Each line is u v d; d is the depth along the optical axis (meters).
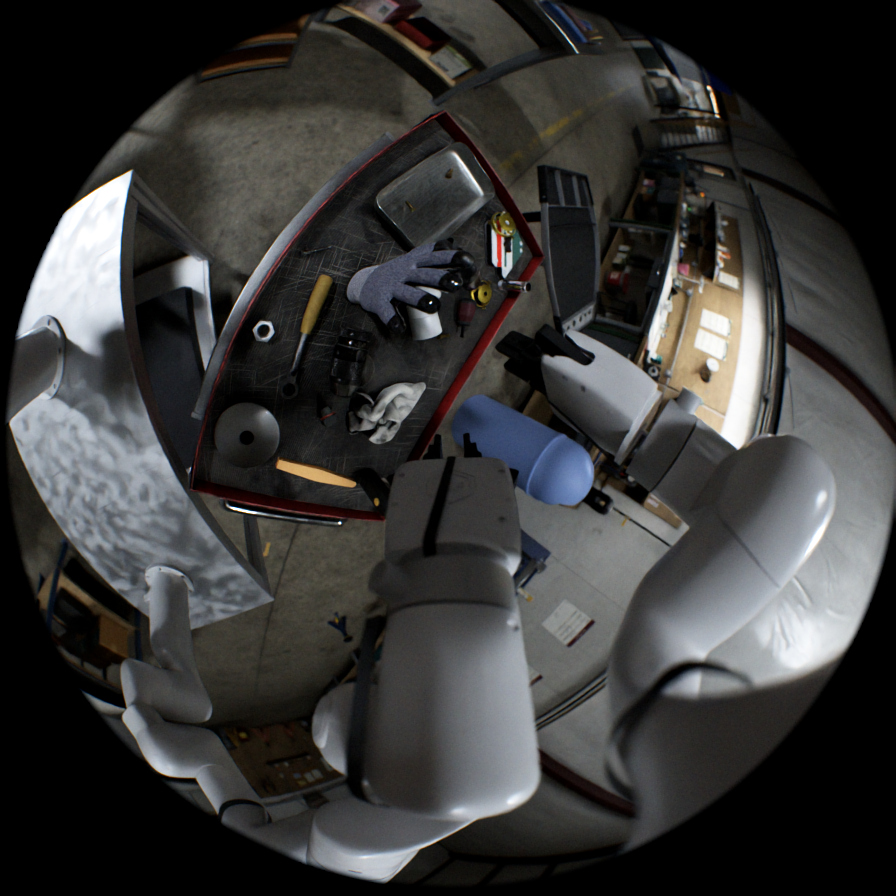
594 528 2.148
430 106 0.581
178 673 0.112
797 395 0.986
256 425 0.319
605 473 2.220
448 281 0.195
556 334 0.191
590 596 1.941
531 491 1.506
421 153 0.261
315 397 0.392
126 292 0.100
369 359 0.427
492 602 0.104
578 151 1.250
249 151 0.337
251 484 0.367
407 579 0.115
